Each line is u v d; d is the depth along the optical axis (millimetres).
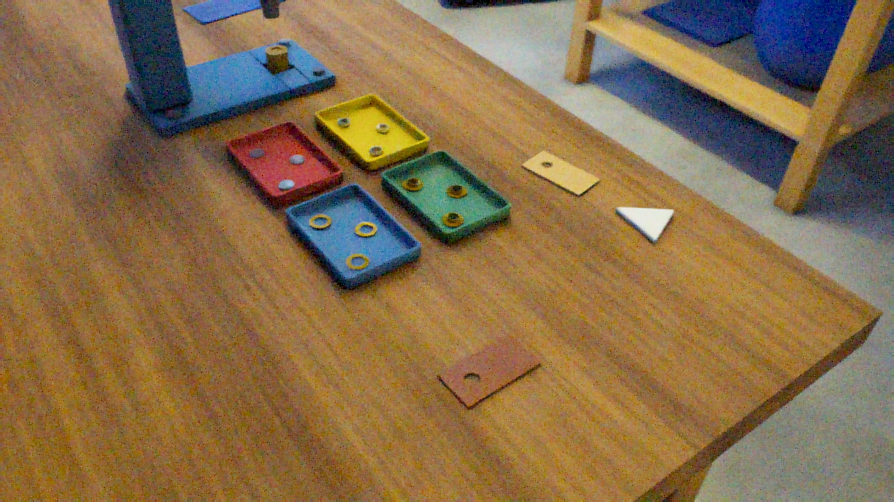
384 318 582
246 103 794
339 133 770
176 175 713
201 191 696
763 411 546
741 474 1403
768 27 1996
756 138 2274
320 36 939
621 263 637
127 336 561
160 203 681
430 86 853
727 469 1410
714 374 549
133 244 638
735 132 2296
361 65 885
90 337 559
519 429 508
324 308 588
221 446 492
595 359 556
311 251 638
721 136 2277
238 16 976
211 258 628
